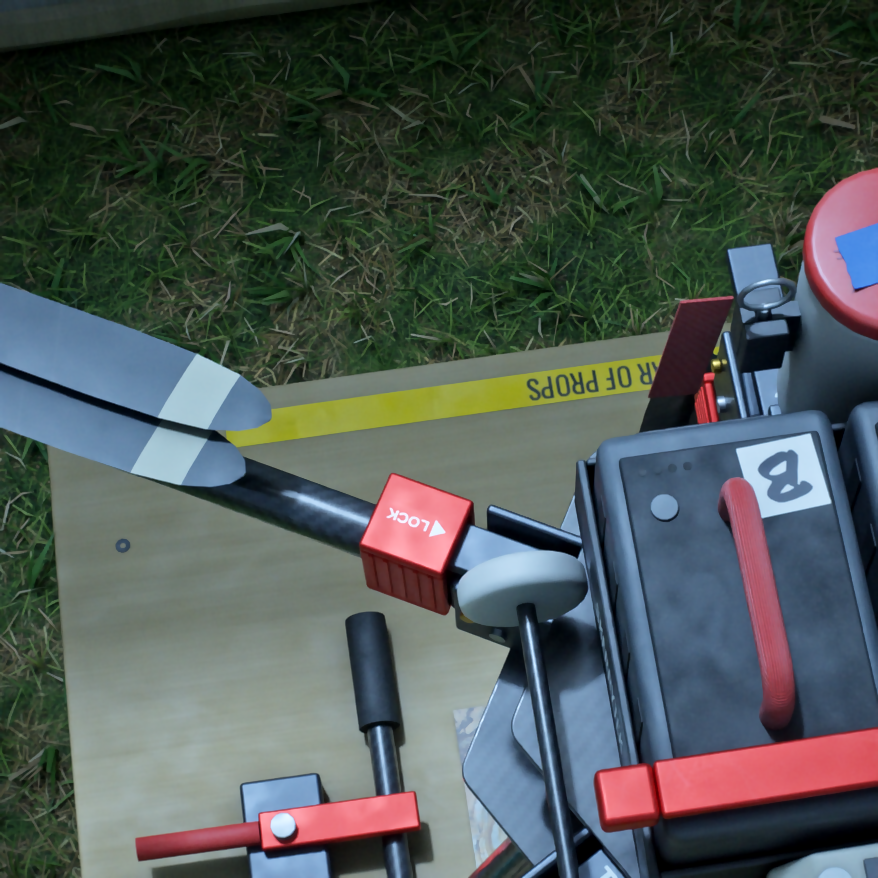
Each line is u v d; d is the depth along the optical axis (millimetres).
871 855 851
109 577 1486
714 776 835
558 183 2175
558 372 1537
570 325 2112
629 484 892
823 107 2202
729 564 877
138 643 1466
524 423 1522
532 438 1518
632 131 2196
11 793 1944
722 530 883
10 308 1030
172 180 2189
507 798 1005
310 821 1383
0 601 2016
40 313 1030
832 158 2178
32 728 1967
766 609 836
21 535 2042
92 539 1497
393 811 1384
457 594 949
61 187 2189
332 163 2191
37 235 2168
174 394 1005
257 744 1436
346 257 2148
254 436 1524
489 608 943
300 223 2165
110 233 2167
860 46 2230
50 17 2183
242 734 1439
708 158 2182
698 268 2133
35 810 1937
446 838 1408
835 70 2208
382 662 1432
